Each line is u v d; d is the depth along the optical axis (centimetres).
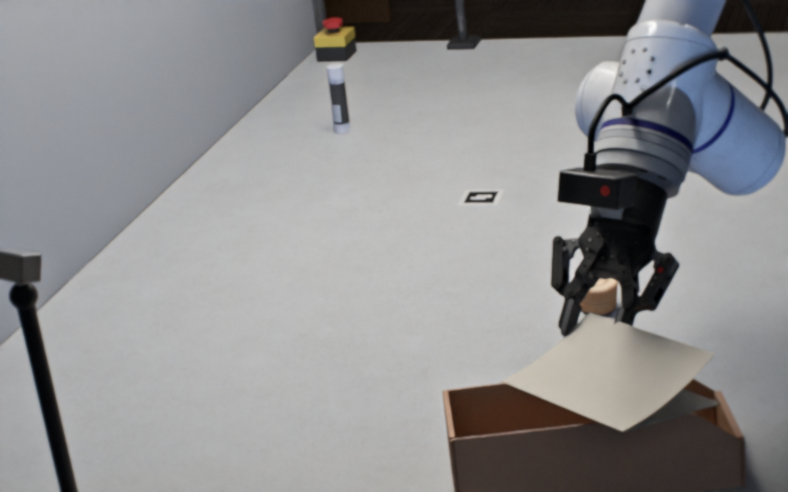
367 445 174.8
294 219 239.7
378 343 197.8
